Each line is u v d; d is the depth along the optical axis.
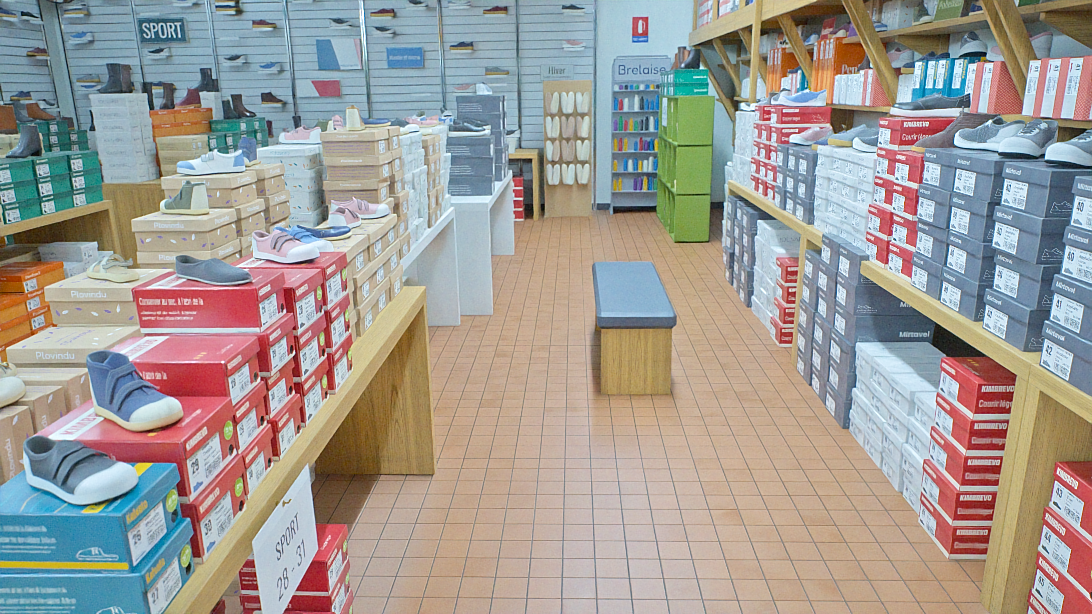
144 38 9.561
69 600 1.095
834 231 3.796
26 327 4.811
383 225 2.698
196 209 2.317
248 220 2.549
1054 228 2.082
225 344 1.471
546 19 9.374
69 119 8.911
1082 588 1.975
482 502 2.992
